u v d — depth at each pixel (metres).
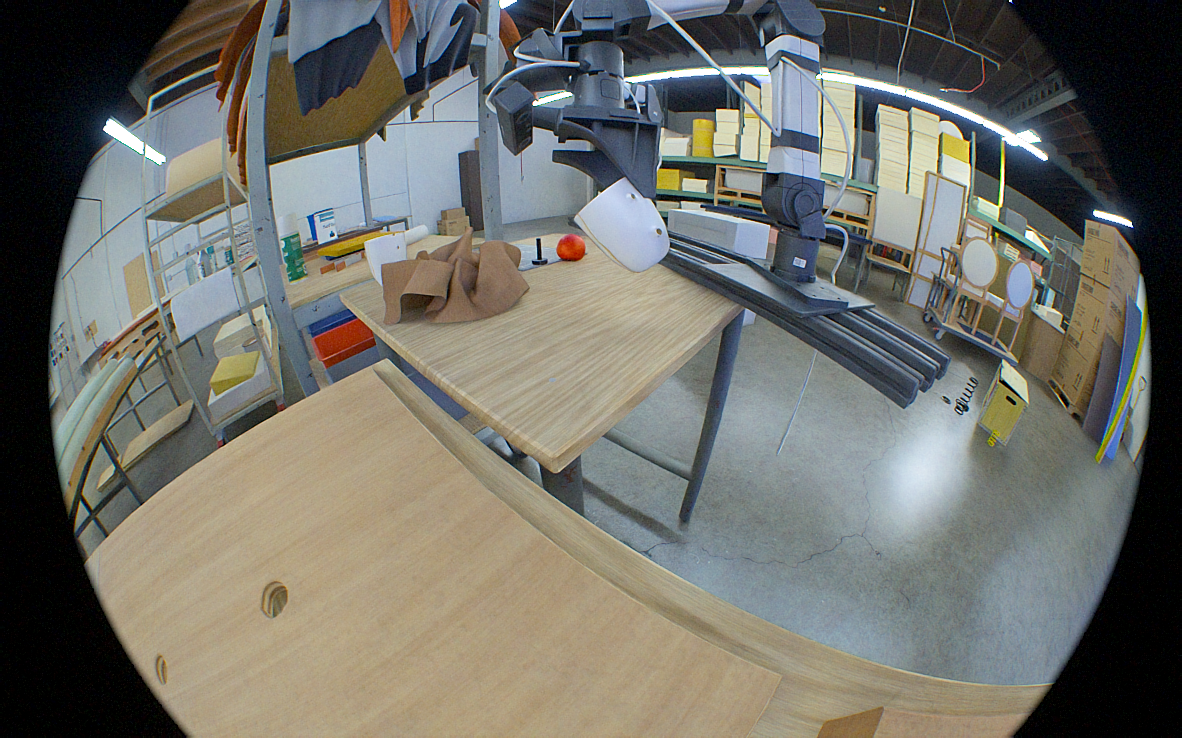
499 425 0.232
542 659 0.091
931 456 1.114
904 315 2.941
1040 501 0.579
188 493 0.105
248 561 0.091
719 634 0.106
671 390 1.663
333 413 0.206
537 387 0.263
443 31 0.455
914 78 3.026
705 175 7.676
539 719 0.070
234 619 0.060
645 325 0.366
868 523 0.899
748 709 0.068
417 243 0.985
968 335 2.041
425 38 0.429
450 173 6.372
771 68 0.275
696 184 6.794
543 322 0.372
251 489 0.131
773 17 0.218
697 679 0.082
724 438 1.354
